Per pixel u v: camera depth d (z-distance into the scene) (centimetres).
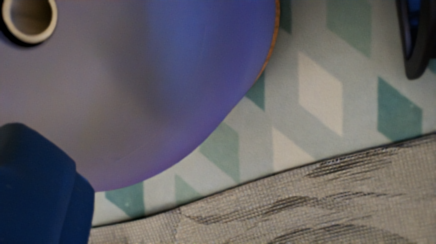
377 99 27.0
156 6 13.7
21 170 6.2
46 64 14.0
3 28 22.3
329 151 27.6
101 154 14.8
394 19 26.4
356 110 27.2
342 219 27.9
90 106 14.1
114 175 15.5
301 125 27.6
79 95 14.1
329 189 27.7
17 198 5.7
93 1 13.6
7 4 14.3
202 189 28.7
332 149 27.6
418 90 26.7
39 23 16.0
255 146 28.1
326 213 27.9
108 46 13.8
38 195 6.0
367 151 27.2
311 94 27.4
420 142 26.9
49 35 14.3
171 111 14.6
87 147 14.6
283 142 27.9
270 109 27.7
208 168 28.5
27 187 6.0
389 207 27.5
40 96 14.2
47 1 16.6
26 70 14.1
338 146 27.6
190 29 14.1
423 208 27.3
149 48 13.9
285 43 27.2
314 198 27.9
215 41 14.5
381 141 27.3
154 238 29.0
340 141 27.5
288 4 26.9
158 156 15.4
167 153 15.5
